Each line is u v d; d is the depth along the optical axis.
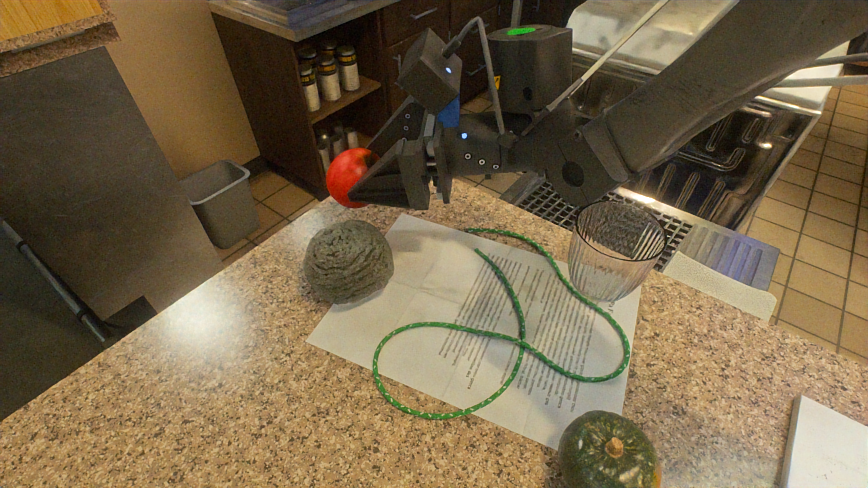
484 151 0.415
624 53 1.302
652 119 0.280
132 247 1.343
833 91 3.013
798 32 0.203
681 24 1.275
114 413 0.382
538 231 0.537
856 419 0.374
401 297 0.467
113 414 0.381
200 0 1.785
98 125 1.128
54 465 0.352
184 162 2.035
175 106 1.892
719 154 1.310
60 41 0.995
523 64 0.362
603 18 1.337
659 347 0.423
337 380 0.402
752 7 0.213
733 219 1.418
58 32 0.950
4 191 1.035
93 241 1.245
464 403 0.386
